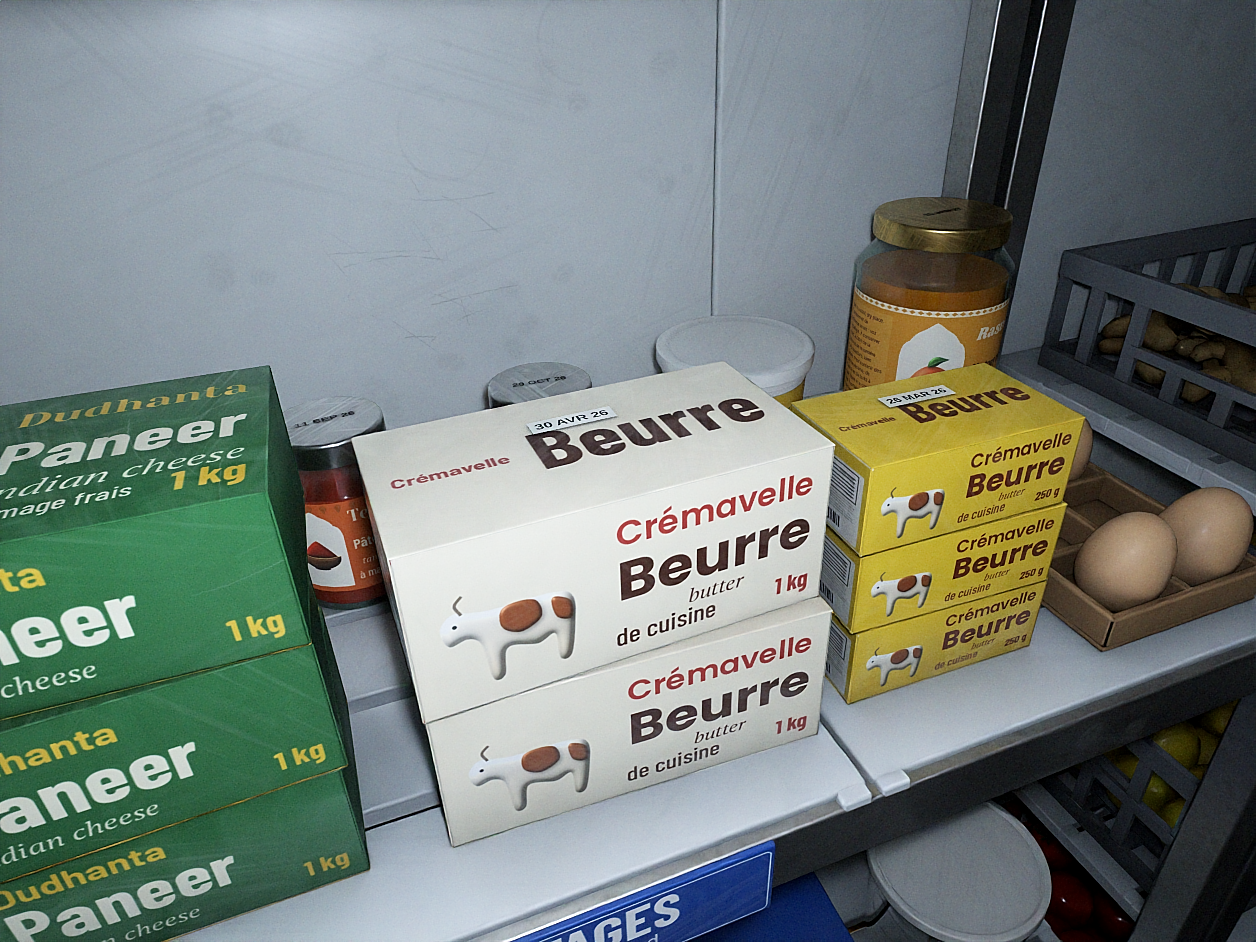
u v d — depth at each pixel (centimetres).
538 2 50.9
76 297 49.3
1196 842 56.7
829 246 66.7
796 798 36.4
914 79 62.6
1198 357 65.0
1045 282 77.0
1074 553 47.2
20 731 25.3
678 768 37.1
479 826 34.7
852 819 36.8
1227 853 55.2
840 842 37.3
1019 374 72.4
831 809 36.3
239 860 31.2
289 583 26.6
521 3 50.6
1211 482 58.1
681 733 36.0
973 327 54.1
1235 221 74.3
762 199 62.6
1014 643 43.4
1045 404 38.0
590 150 56.2
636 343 64.3
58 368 50.7
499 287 58.3
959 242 51.9
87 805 27.3
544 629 30.8
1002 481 36.9
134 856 29.4
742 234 63.3
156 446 27.4
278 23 46.7
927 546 37.3
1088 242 76.6
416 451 32.8
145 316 51.1
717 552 32.5
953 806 39.5
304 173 50.6
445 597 28.4
